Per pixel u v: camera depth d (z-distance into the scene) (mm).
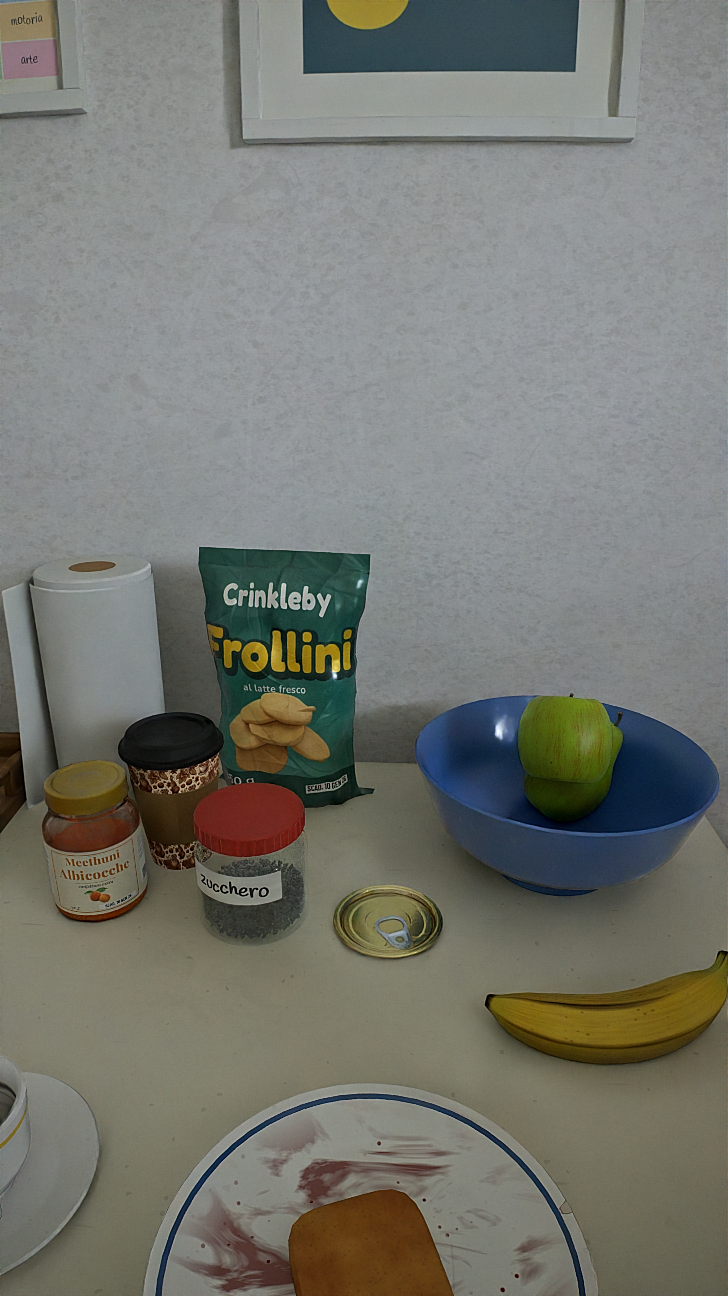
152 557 772
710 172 629
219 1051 457
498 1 591
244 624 679
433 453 723
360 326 688
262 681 682
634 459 713
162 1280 317
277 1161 380
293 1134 392
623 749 693
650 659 778
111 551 773
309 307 685
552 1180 359
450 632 781
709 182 631
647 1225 355
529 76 608
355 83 617
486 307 677
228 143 644
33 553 778
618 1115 414
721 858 645
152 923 568
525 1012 453
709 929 560
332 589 668
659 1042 433
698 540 735
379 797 745
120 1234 351
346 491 739
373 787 763
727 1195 368
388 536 752
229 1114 416
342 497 741
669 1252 342
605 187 638
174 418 725
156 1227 355
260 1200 363
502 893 604
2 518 768
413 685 803
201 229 668
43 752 723
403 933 557
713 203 637
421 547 753
